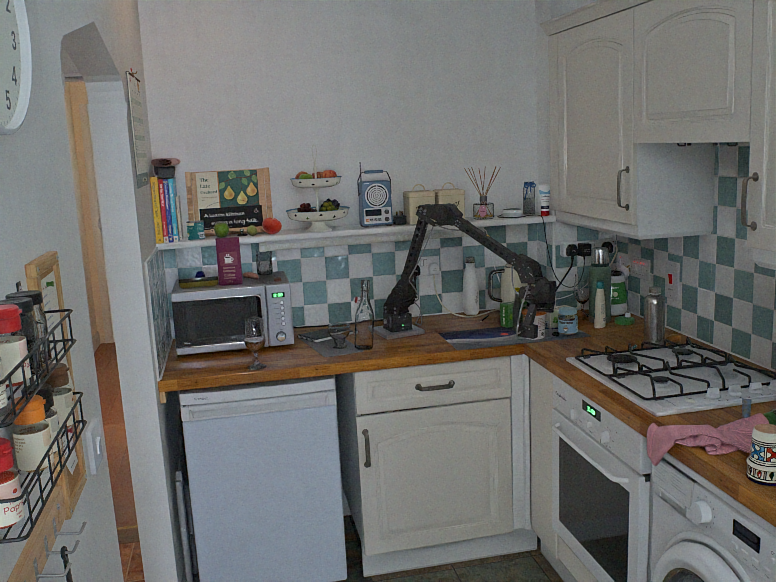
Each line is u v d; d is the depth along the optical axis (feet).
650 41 7.833
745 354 8.334
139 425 8.334
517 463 9.746
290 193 10.512
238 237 9.635
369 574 9.831
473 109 10.837
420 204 10.388
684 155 8.513
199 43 9.934
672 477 6.371
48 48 4.422
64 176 4.607
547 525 9.284
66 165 4.689
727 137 6.739
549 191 10.740
